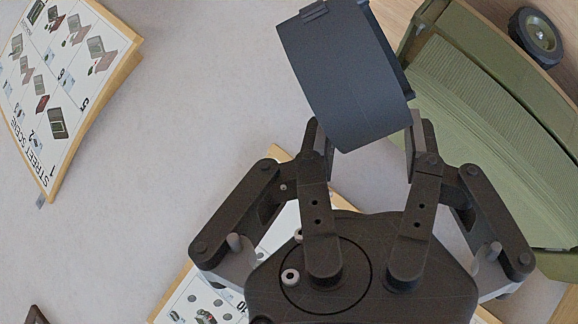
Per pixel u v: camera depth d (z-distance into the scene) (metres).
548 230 0.211
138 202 0.448
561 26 0.216
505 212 0.117
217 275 0.122
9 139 0.471
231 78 0.477
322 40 0.137
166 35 0.493
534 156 0.200
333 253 0.107
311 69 0.140
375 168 0.452
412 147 0.151
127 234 0.440
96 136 0.466
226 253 0.128
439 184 0.132
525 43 0.217
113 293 0.425
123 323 0.416
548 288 0.414
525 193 0.205
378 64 0.133
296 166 0.149
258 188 0.142
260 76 0.476
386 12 0.409
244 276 0.121
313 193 0.130
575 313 0.335
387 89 0.136
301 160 0.152
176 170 0.455
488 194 0.125
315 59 0.139
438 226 0.437
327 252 0.108
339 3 0.136
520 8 0.224
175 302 0.402
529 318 0.407
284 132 0.462
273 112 0.467
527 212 0.219
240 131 0.463
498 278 0.105
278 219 0.388
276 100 0.470
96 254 0.435
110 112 0.473
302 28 0.141
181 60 0.484
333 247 0.109
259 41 0.486
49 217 0.445
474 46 0.208
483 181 0.130
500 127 0.204
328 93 0.140
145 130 0.466
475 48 0.208
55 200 0.449
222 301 0.394
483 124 0.205
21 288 0.421
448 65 0.211
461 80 0.210
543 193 0.198
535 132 0.203
